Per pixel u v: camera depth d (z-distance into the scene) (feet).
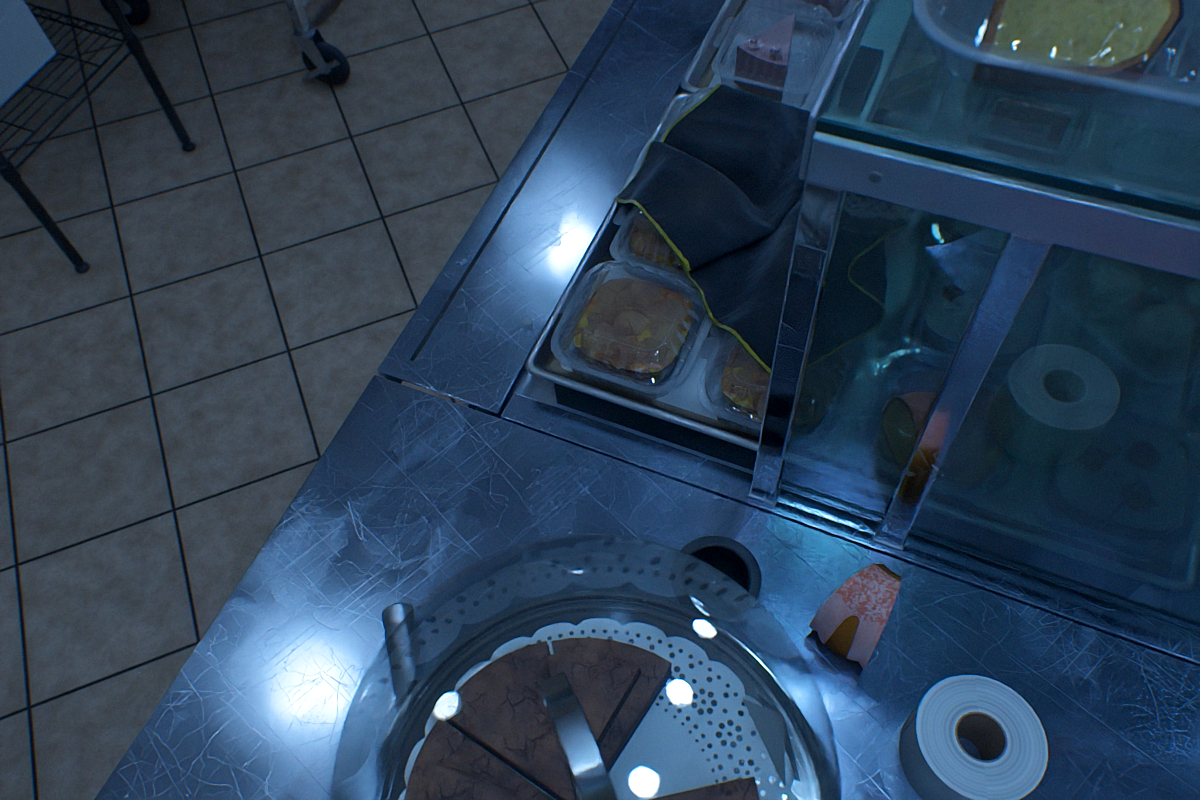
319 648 3.165
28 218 8.260
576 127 4.313
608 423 3.654
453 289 3.886
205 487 6.891
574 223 4.032
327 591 3.262
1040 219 1.976
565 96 4.415
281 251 7.964
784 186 3.761
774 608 3.158
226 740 3.034
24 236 8.160
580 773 1.769
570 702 1.844
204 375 7.376
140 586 6.537
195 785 2.973
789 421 2.902
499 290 3.873
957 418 2.578
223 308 7.692
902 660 3.057
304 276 7.820
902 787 2.873
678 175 3.677
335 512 3.409
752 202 3.761
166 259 7.972
